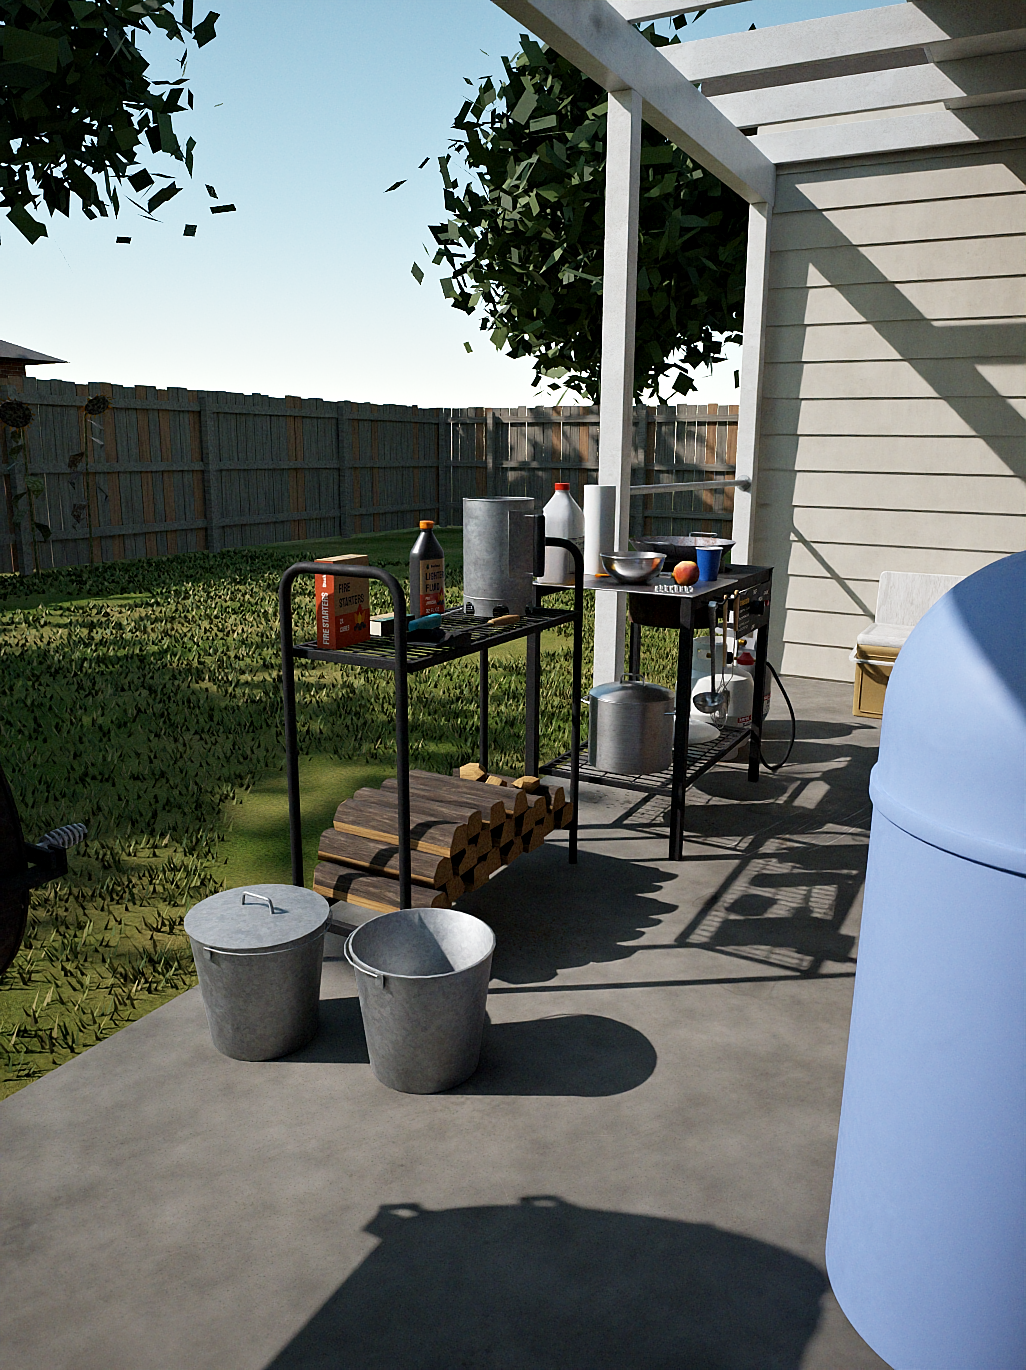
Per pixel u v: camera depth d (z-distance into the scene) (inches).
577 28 113.32
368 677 204.25
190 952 92.05
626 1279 55.21
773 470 200.24
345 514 527.16
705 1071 74.37
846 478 193.59
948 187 174.71
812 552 199.60
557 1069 74.53
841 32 133.97
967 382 179.68
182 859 111.53
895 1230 48.38
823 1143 66.44
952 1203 45.56
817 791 137.02
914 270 180.15
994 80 146.18
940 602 47.29
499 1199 61.27
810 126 183.63
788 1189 62.19
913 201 178.15
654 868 111.15
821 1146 66.15
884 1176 48.79
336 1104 70.19
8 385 350.71
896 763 46.64
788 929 96.94
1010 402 177.09
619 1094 71.62
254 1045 74.51
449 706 181.28
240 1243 57.45
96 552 398.56
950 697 43.04
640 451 538.52
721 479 525.28
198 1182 62.31
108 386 393.85
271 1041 74.70
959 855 42.81
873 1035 49.25
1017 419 176.94
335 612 82.91
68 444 381.21
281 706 179.35
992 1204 44.33
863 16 132.26
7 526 362.71
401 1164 64.26
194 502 440.84
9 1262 55.58
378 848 89.22
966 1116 44.43
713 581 118.08
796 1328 51.97
